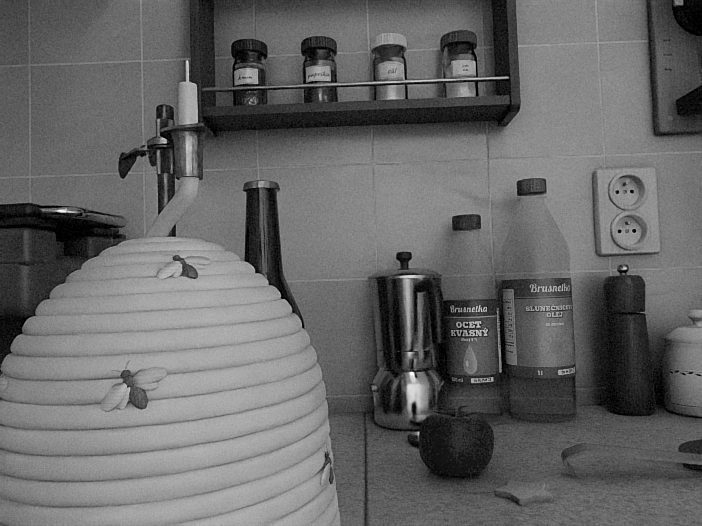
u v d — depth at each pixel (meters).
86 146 0.778
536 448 0.563
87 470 0.196
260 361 0.229
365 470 0.522
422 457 0.492
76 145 0.778
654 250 0.750
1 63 0.785
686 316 0.756
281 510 0.220
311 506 0.235
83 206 0.774
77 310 0.221
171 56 0.782
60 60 0.784
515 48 0.703
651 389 0.685
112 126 0.779
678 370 0.672
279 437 0.224
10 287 0.470
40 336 0.221
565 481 0.468
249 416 0.216
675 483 0.455
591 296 0.759
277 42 0.781
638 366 0.682
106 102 0.781
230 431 0.210
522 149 0.769
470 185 0.768
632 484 0.456
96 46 0.784
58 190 0.776
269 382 0.229
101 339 0.210
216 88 0.711
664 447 0.552
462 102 0.705
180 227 0.771
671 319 0.756
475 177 0.768
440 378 0.671
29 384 0.210
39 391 0.207
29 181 0.777
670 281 0.758
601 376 0.754
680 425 0.631
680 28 0.759
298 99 0.777
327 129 0.774
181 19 0.785
